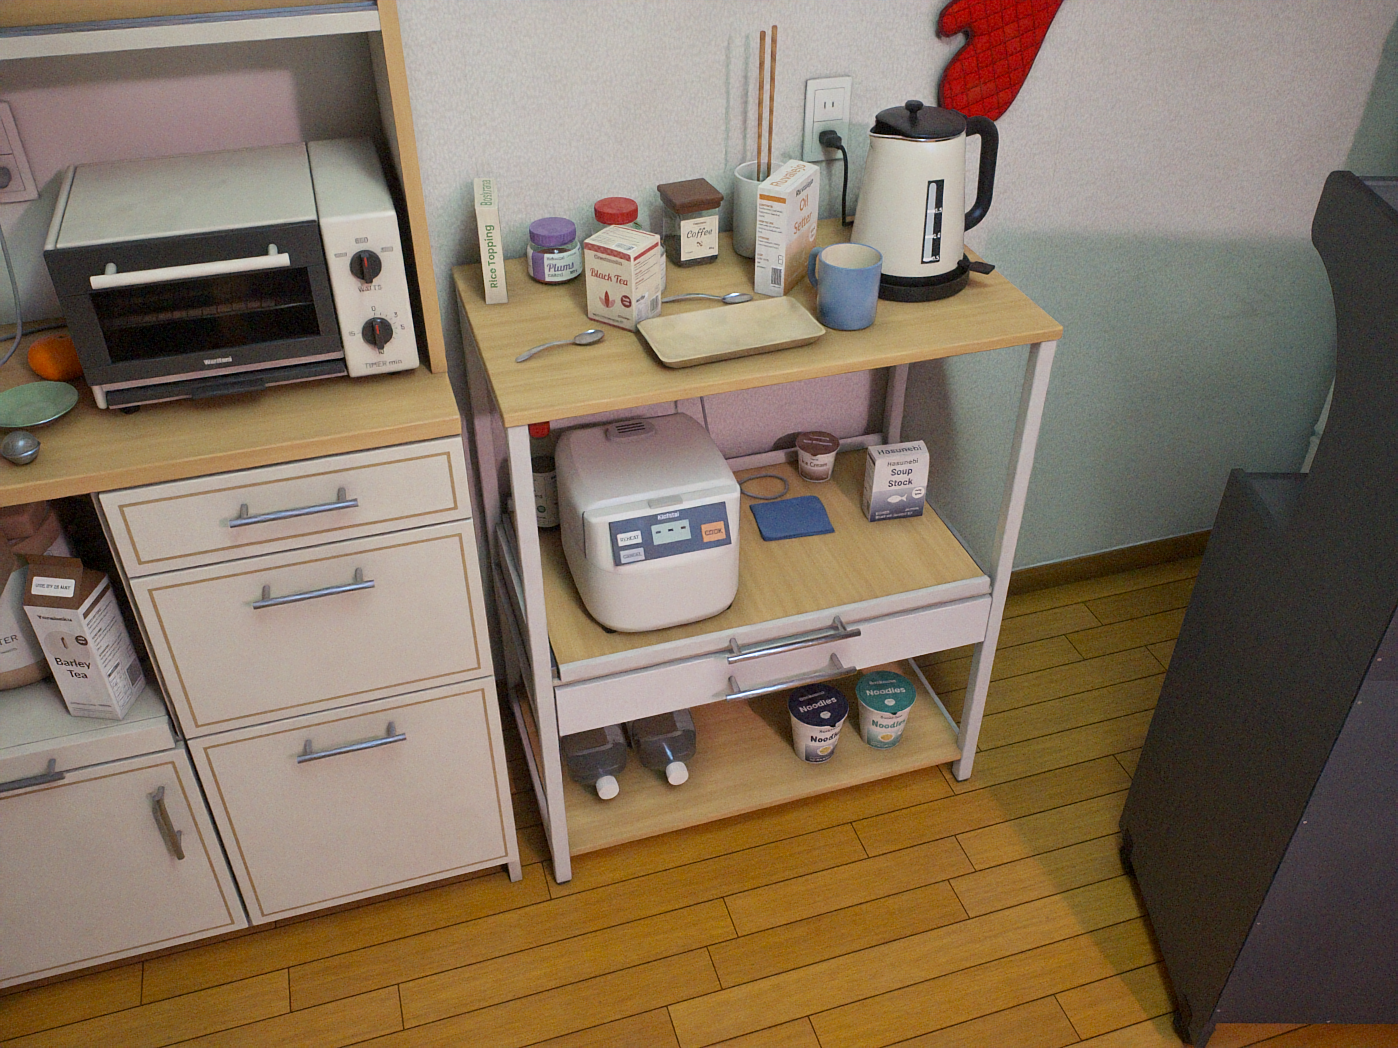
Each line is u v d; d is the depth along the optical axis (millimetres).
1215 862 1597
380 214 1335
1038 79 1852
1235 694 1539
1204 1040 1651
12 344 1535
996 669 2335
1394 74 2052
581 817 1949
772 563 1857
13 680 1557
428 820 1770
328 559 1458
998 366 2155
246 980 1798
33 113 1450
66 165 1493
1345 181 1281
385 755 1670
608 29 1615
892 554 1876
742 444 2081
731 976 1806
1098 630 2426
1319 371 2415
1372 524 1226
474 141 1646
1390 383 1195
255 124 1532
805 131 1777
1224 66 1940
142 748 1539
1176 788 1729
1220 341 2285
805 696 2021
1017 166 1930
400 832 1766
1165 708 1772
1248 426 2445
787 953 1837
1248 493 1510
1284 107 2022
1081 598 2505
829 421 2110
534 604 1584
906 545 1895
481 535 2024
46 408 1399
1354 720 1278
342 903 1816
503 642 2125
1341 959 1533
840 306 1548
